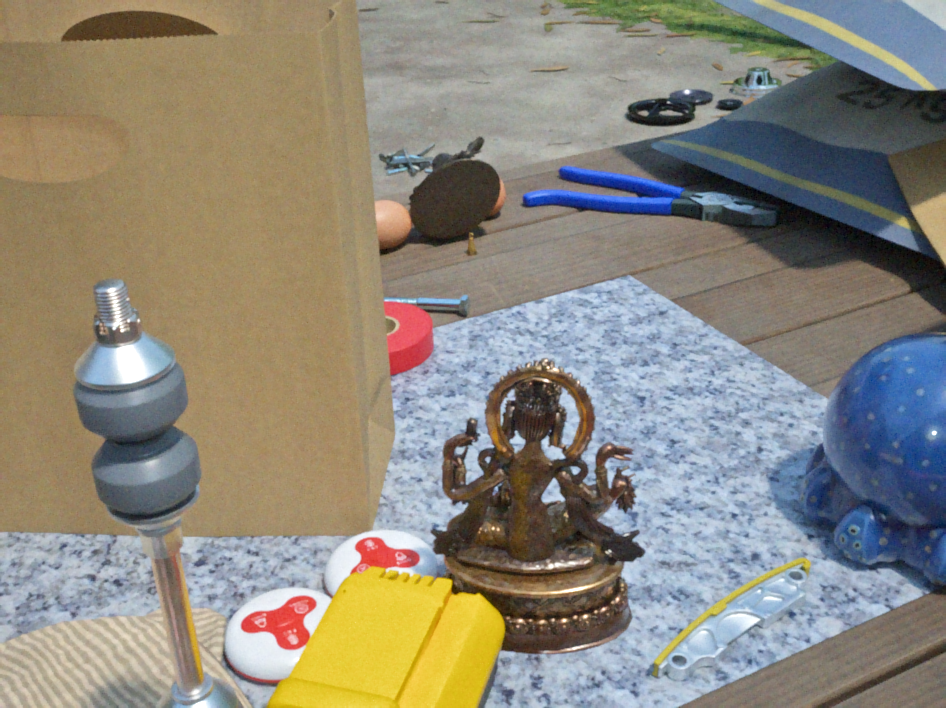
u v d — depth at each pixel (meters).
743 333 0.814
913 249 0.869
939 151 0.915
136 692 0.511
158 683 0.514
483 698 0.500
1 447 0.610
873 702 0.503
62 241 0.538
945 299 0.848
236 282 0.546
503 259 0.951
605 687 0.515
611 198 1.028
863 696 0.507
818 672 0.520
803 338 0.803
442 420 0.725
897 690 0.509
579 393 0.485
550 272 0.923
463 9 5.374
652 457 0.678
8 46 0.491
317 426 0.587
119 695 0.511
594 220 1.019
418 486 0.661
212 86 0.497
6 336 0.573
